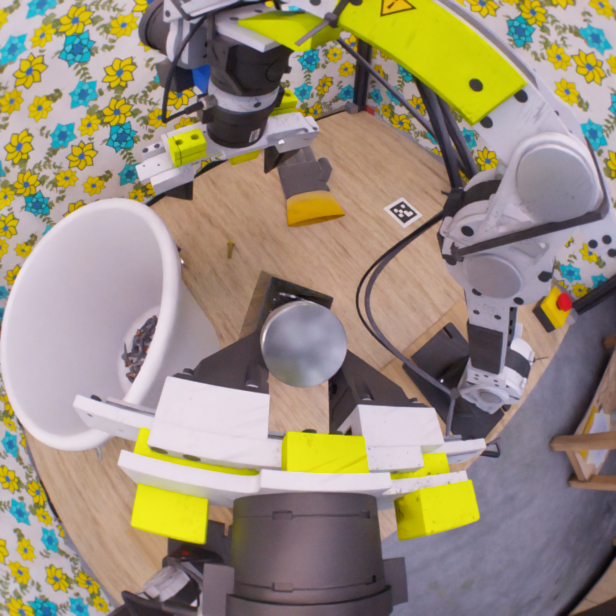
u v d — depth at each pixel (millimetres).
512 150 95
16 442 382
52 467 401
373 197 615
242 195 630
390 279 539
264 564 61
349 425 123
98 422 96
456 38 64
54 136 335
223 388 109
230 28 114
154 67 368
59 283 327
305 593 52
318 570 58
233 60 135
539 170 85
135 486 404
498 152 101
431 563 844
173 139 201
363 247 566
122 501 389
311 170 631
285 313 130
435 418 122
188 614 53
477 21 75
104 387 411
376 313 515
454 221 166
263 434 99
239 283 546
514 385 268
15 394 205
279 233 585
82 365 379
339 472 83
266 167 342
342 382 143
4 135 240
